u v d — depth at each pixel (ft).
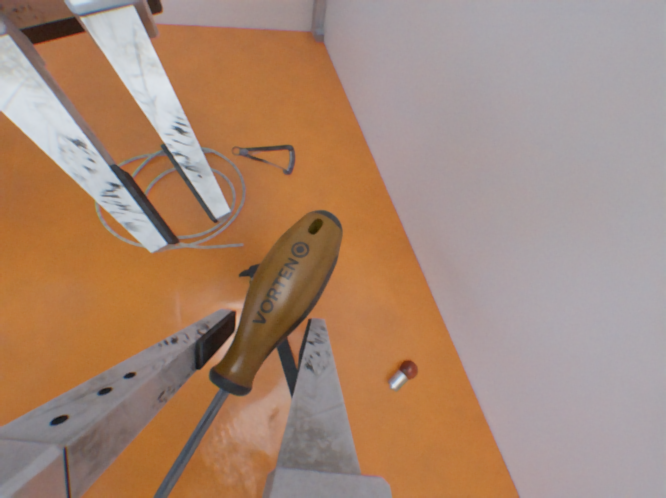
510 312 0.839
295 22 1.722
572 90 0.566
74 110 0.277
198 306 0.994
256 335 0.319
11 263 0.918
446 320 1.167
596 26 0.509
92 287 0.943
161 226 0.289
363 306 1.133
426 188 1.098
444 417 1.031
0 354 0.820
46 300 0.899
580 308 0.644
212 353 0.319
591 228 0.588
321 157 1.398
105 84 1.282
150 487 0.779
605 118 0.526
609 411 0.634
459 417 1.043
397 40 1.066
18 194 1.008
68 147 0.253
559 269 0.671
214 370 0.306
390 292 1.185
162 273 1.011
